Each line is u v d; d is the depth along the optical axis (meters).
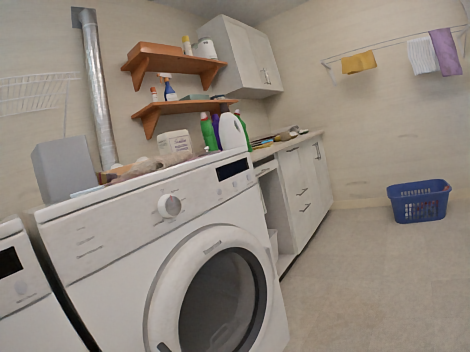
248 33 2.018
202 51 1.675
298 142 1.706
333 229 2.054
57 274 0.351
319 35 2.080
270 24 2.342
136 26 1.423
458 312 0.678
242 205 0.785
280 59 2.415
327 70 1.967
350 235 1.839
